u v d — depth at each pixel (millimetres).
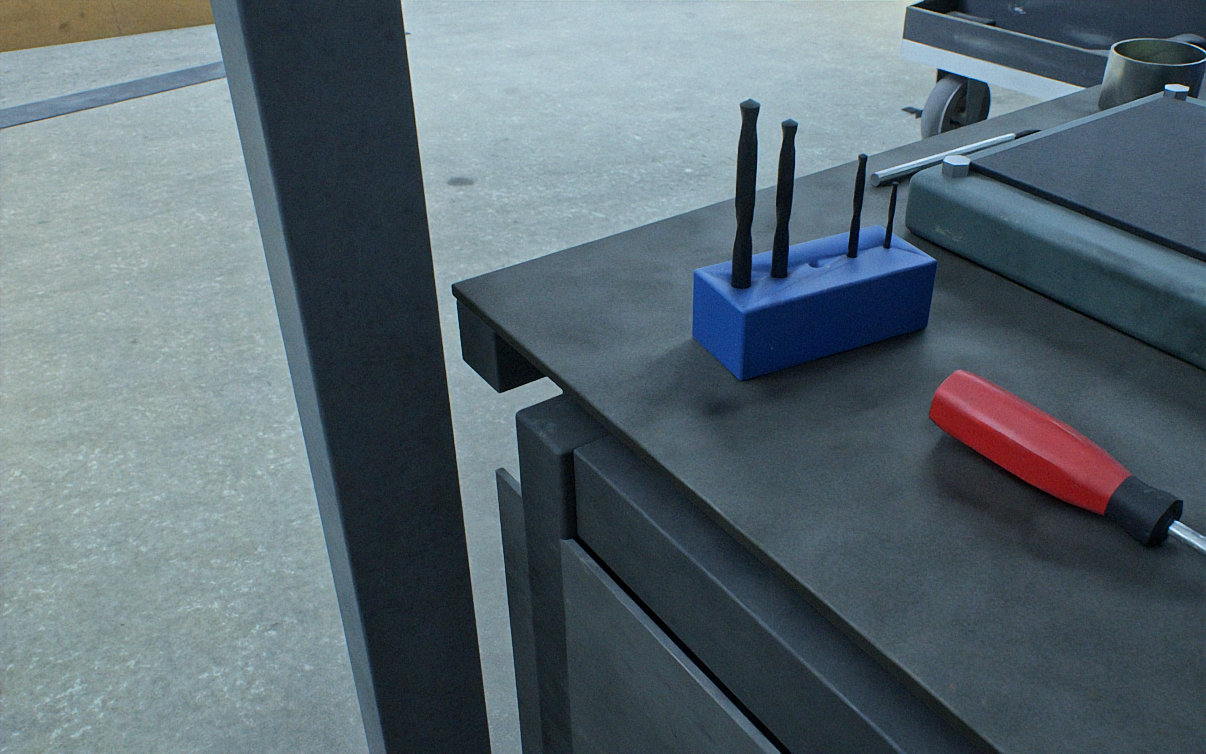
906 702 442
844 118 3189
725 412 525
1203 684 385
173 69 3634
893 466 488
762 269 560
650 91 3410
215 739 1381
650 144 3042
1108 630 406
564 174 2873
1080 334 580
